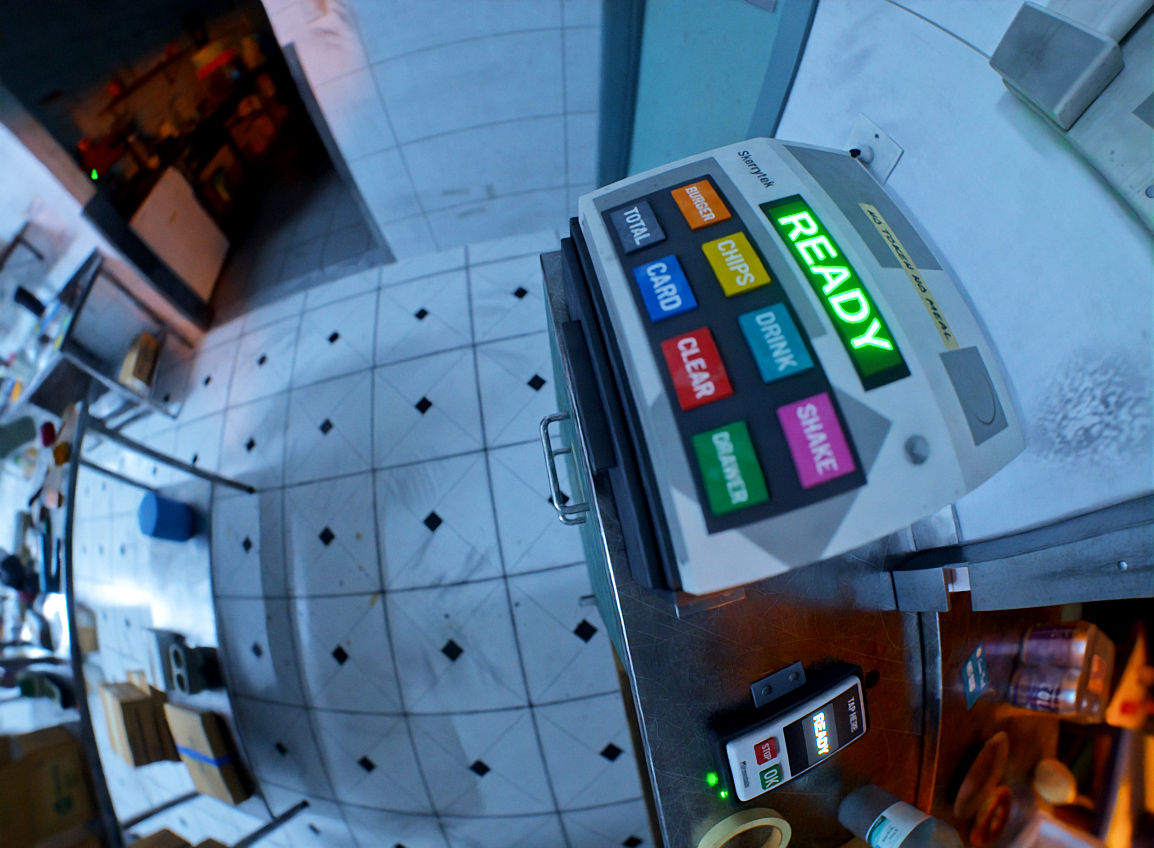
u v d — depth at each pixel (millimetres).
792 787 234
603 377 300
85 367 759
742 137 630
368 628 1107
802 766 217
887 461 177
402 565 1190
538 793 897
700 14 531
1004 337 186
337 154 1065
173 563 920
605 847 793
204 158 1351
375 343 1512
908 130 208
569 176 1444
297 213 1931
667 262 261
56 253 527
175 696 707
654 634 309
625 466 274
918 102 175
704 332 237
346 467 1317
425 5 650
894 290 201
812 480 190
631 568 312
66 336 607
